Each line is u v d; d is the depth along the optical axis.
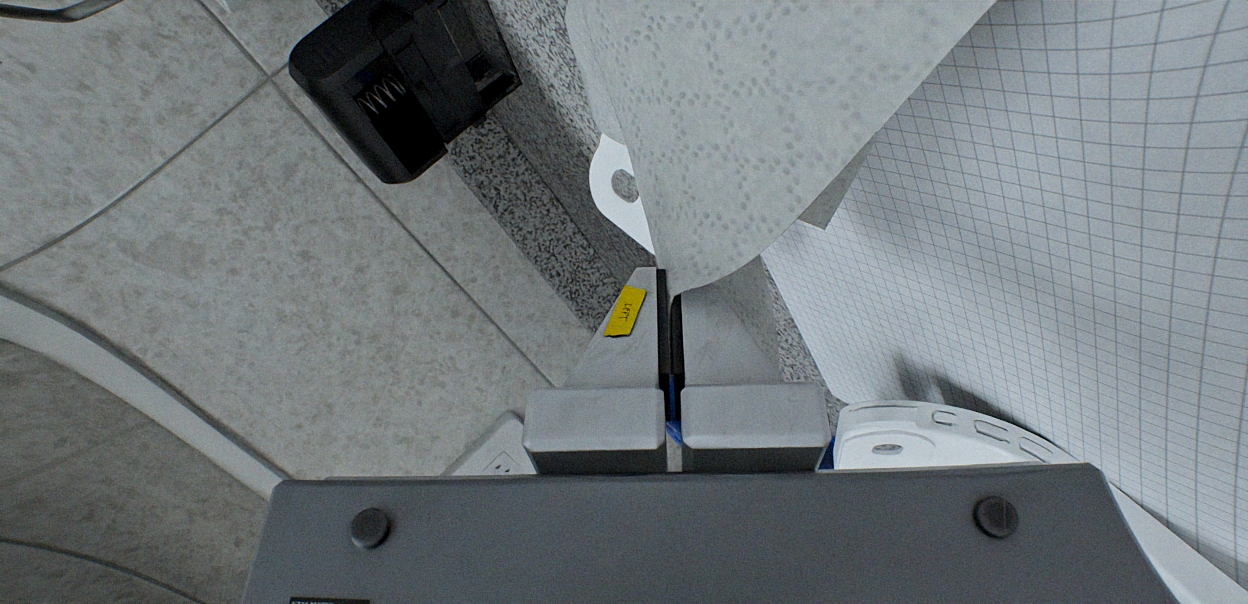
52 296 0.371
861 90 0.094
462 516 0.099
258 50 0.385
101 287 0.379
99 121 0.358
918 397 0.262
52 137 0.353
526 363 0.537
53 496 0.401
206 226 0.398
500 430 0.531
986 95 0.131
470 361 0.513
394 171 0.330
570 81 0.302
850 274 0.232
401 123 0.359
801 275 0.263
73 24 0.346
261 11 0.379
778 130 0.107
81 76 0.351
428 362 0.496
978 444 0.212
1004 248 0.160
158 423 0.415
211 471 0.440
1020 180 0.140
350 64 0.275
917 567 0.090
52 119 0.351
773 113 0.106
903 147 0.163
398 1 0.285
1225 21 0.096
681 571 0.092
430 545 0.097
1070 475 0.095
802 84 0.100
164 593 0.447
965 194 0.158
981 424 0.213
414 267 0.471
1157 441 0.167
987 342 0.196
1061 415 0.191
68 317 0.377
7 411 0.380
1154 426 0.163
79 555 0.418
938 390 0.244
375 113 0.344
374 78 0.330
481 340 0.512
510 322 0.520
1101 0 0.101
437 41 0.301
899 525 0.093
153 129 0.370
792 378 0.373
